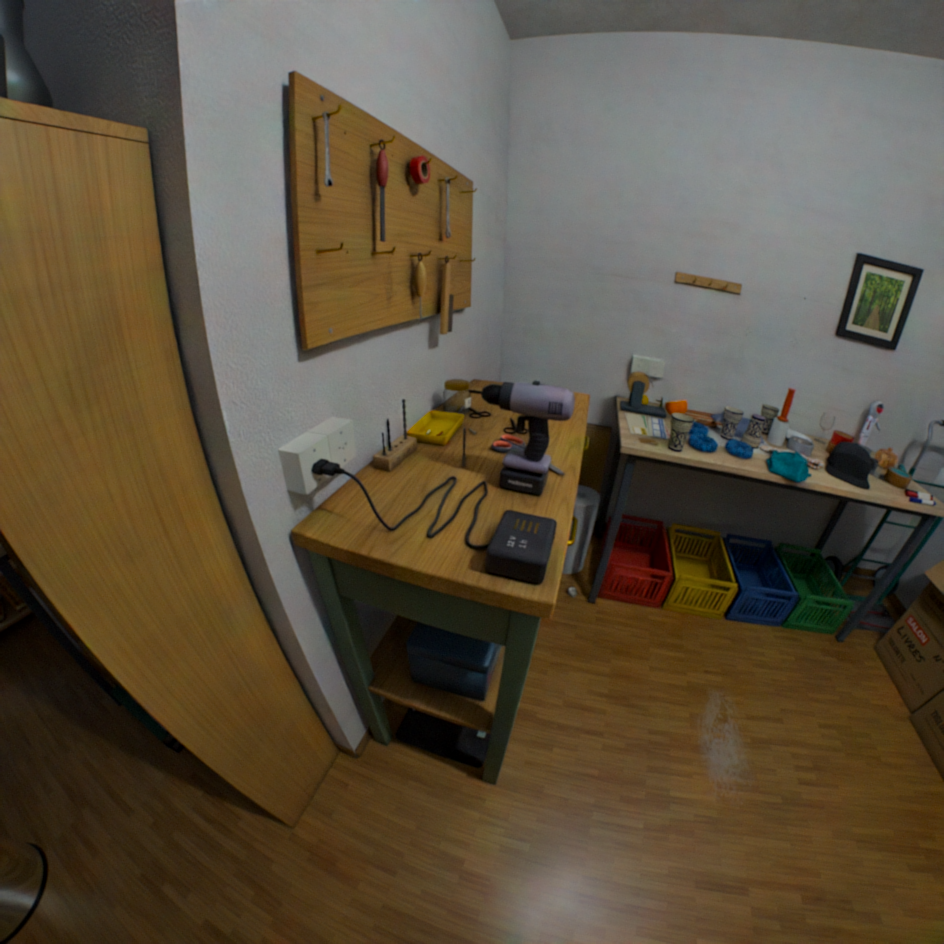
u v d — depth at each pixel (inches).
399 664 35.93
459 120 34.25
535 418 25.70
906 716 34.47
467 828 32.11
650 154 46.01
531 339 68.27
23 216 7.99
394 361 34.03
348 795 34.68
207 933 20.11
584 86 43.66
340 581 25.68
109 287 11.87
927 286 37.07
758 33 30.82
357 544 22.79
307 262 19.40
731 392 59.12
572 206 54.52
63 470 11.55
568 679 49.86
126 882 21.87
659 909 23.21
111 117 11.34
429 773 37.90
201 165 12.19
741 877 24.17
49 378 10.42
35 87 8.69
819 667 45.16
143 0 8.23
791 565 67.68
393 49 20.69
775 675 45.61
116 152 10.07
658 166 46.53
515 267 62.88
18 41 7.67
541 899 25.35
